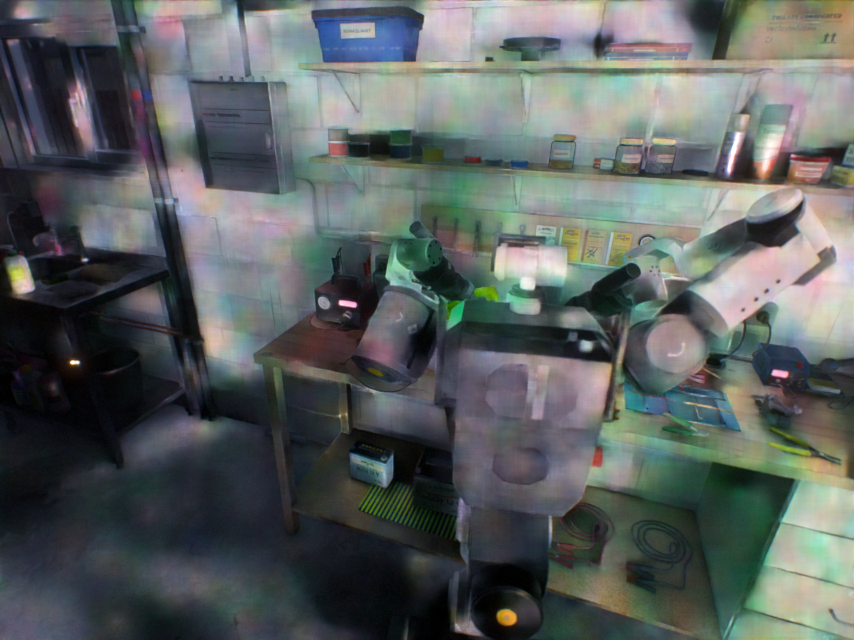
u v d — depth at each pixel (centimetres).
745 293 71.7
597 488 211.5
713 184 134.2
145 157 217.6
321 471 218.2
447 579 187.5
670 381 69.9
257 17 180.8
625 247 165.8
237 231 223.8
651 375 70.7
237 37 182.1
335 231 206.2
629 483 206.9
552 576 171.8
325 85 182.4
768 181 135.9
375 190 192.5
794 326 161.4
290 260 220.2
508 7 152.6
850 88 133.2
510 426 65.9
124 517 212.4
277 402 176.3
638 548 183.3
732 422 134.2
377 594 181.4
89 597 178.3
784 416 135.8
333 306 185.7
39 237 250.3
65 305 201.1
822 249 73.1
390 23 146.6
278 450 186.7
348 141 174.8
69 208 254.9
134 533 204.7
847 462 120.3
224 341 255.5
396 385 150.0
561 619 173.8
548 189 170.4
